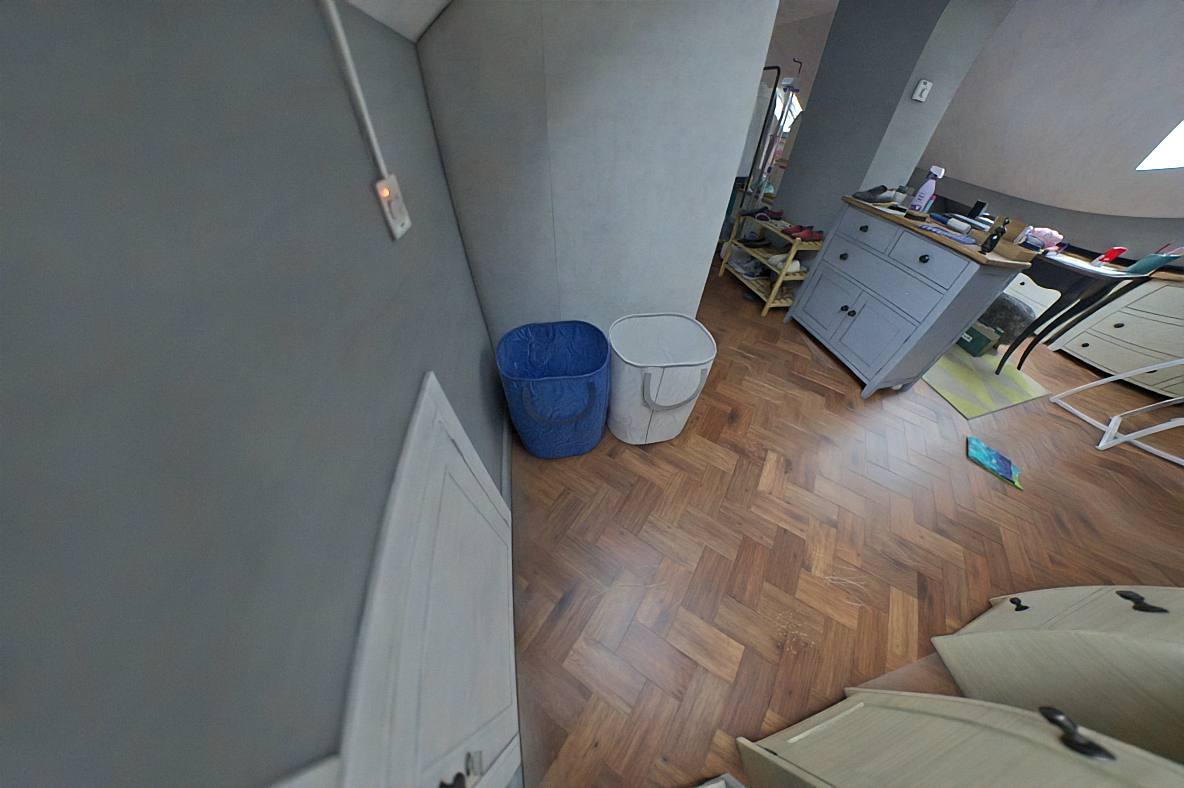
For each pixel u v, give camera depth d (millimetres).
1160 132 1402
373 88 372
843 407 1503
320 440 258
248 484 178
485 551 689
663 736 657
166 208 131
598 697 717
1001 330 1785
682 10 563
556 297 1089
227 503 160
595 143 756
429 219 607
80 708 91
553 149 749
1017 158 1946
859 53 1268
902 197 1391
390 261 428
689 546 1009
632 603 884
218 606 139
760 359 1764
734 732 658
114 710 97
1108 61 1359
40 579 86
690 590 911
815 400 1533
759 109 2204
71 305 98
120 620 100
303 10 225
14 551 83
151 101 125
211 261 160
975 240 1055
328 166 285
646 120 735
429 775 272
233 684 135
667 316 1183
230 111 165
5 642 82
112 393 107
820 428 1397
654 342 1283
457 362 719
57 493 91
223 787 121
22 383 87
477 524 663
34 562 86
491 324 1116
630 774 601
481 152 719
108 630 97
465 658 461
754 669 759
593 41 590
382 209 401
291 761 154
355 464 304
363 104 331
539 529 1037
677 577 939
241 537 165
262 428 197
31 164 94
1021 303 1786
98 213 106
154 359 126
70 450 94
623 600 889
